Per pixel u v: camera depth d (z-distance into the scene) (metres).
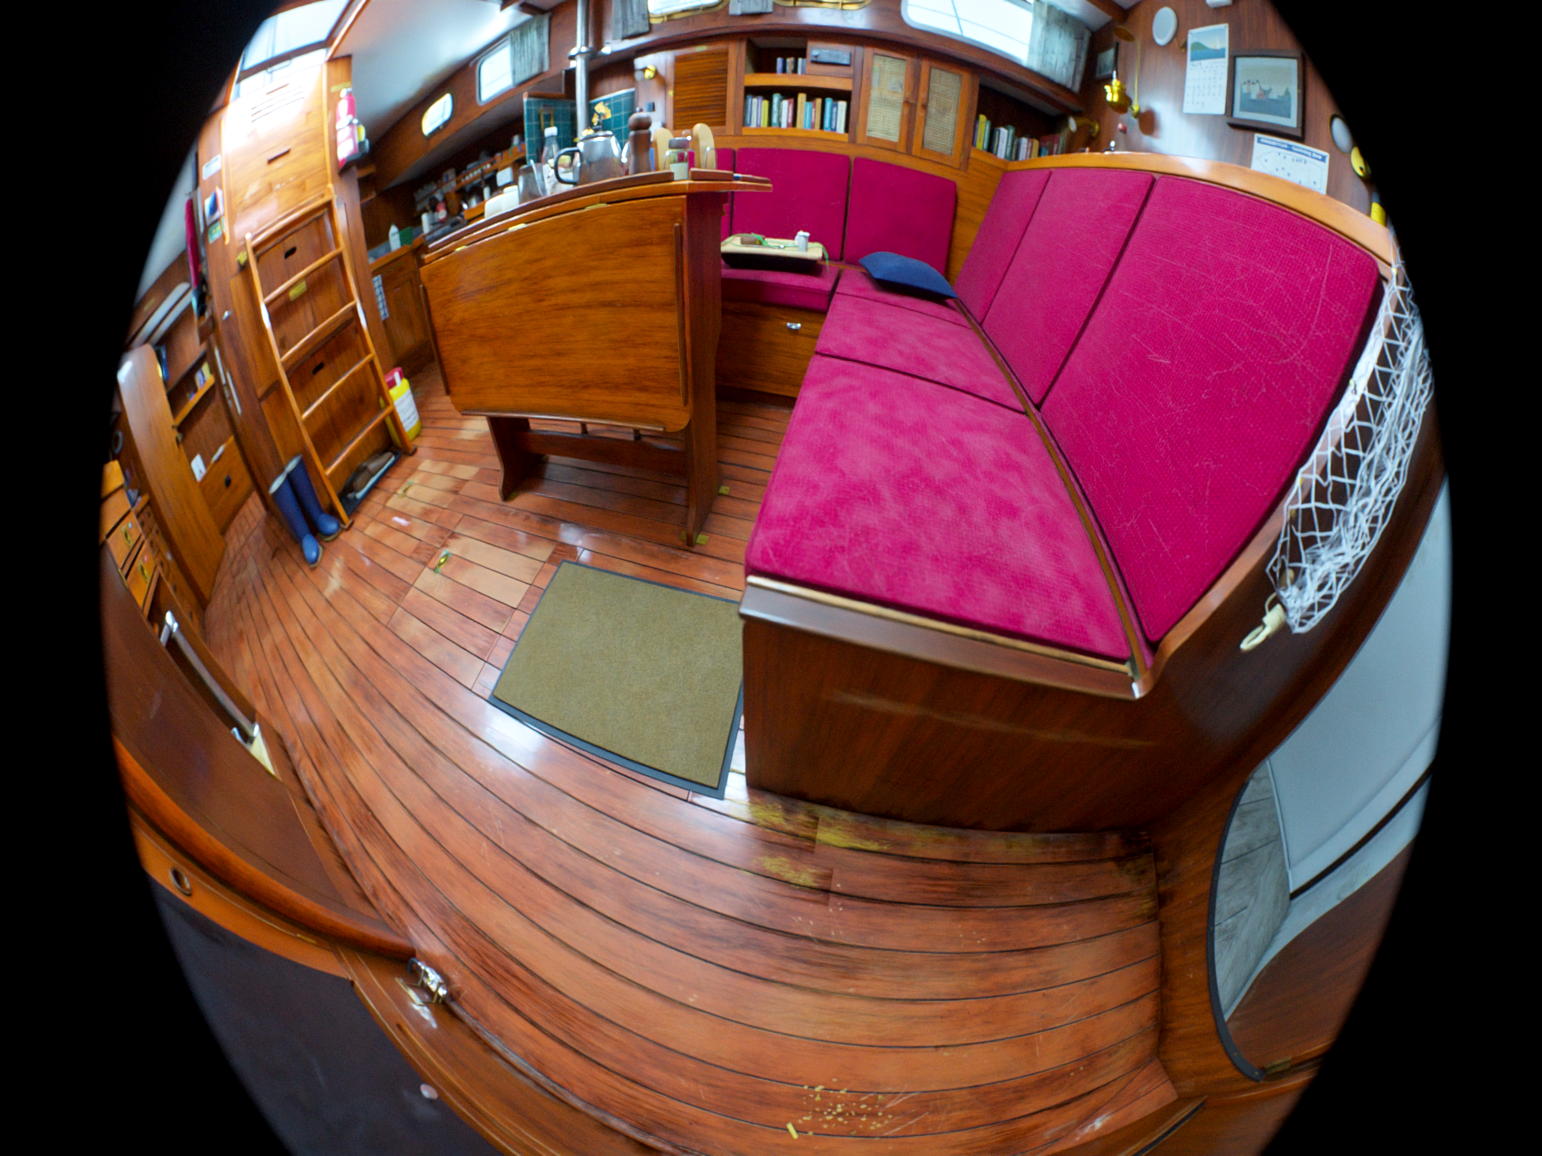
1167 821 0.515
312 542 0.868
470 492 1.168
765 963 0.499
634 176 0.506
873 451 0.533
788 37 1.092
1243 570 0.192
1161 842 0.512
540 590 0.927
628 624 0.875
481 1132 0.130
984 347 1.034
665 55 1.126
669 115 1.344
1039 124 1.100
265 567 0.808
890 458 0.523
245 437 0.604
